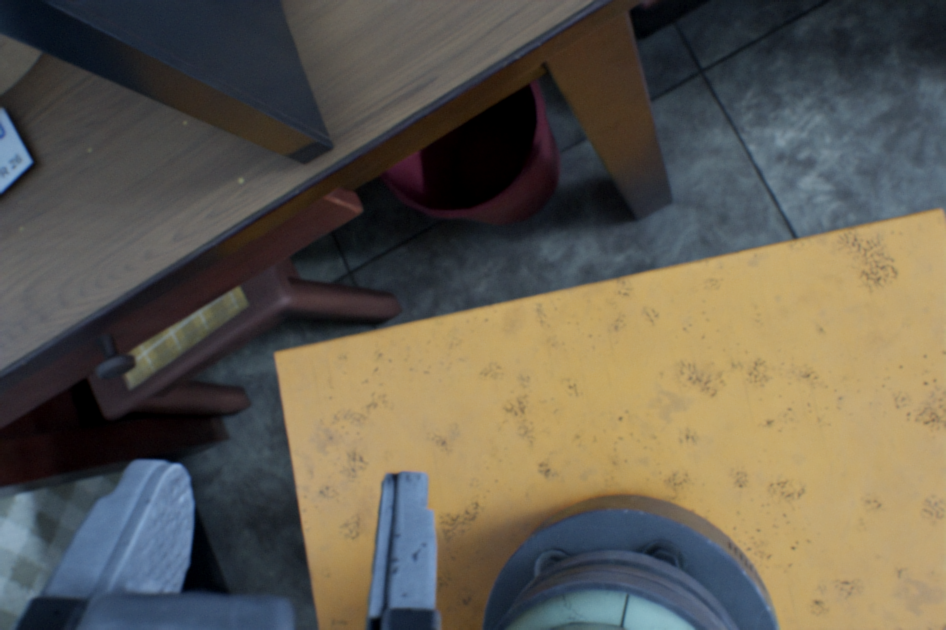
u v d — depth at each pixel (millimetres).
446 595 522
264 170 414
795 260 461
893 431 442
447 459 525
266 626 114
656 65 1080
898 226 445
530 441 507
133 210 440
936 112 971
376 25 397
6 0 220
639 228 1080
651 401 484
